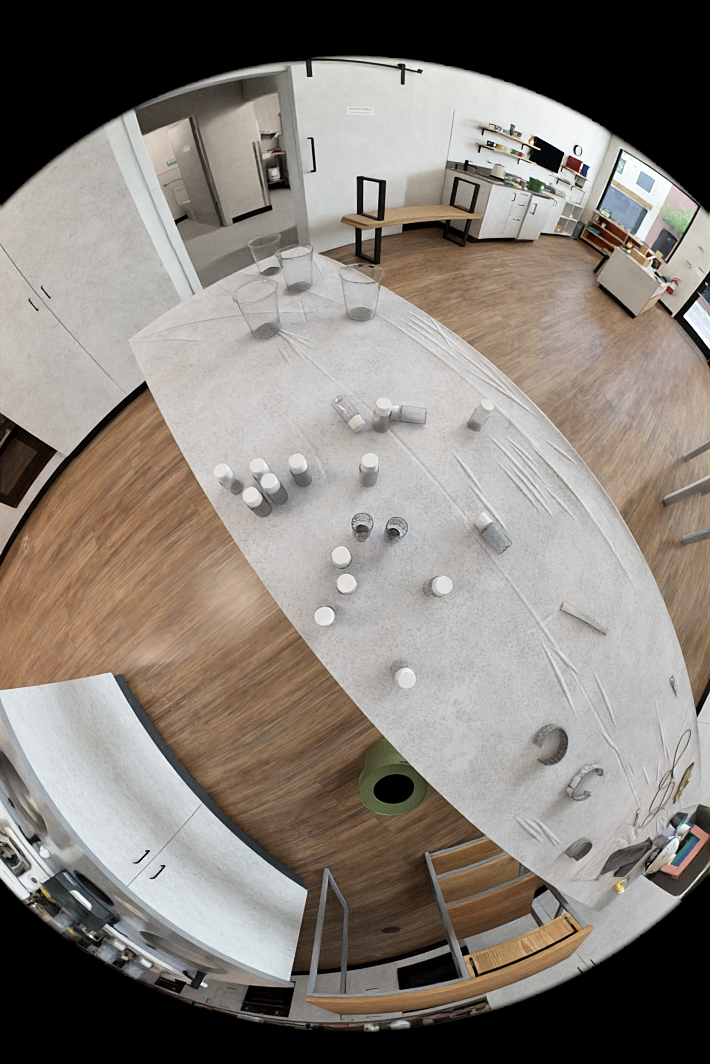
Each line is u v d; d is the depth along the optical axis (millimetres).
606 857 339
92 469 1470
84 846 307
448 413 629
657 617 521
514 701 504
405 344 674
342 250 1881
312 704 1211
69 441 1322
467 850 949
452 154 993
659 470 1427
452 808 1077
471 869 778
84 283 648
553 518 577
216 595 1310
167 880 451
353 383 647
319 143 723
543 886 814
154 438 1490
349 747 1167
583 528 572
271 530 580
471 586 553
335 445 614
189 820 836
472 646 531
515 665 520
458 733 496
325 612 467
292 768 1144
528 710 499
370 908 893
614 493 1388
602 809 410
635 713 471
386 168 1120
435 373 653
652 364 1688
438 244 1936
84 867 257
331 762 1151
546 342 1631
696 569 1271
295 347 673
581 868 346
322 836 1053
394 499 589
